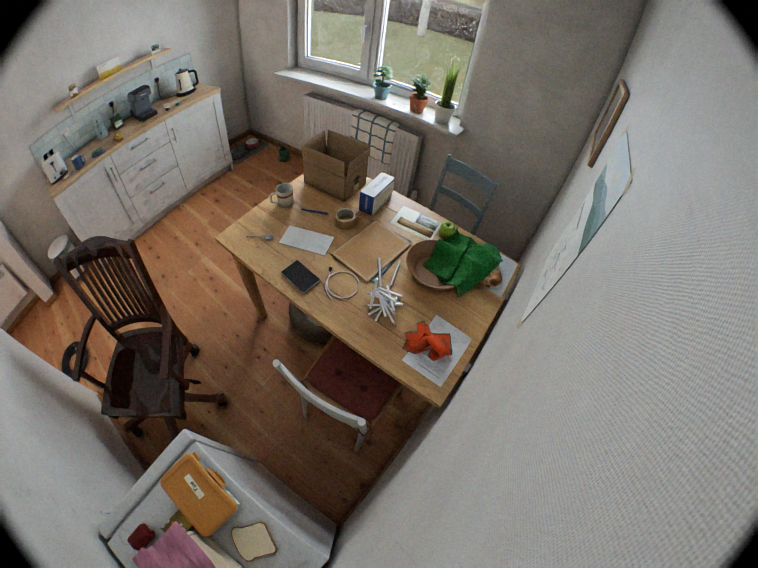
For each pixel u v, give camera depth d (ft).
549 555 0.386
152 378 4.141
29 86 2.934
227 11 6.300
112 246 3.249
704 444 0.236
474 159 6.468
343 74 7.083
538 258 3.588
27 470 1.413
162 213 7.752
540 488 0.606
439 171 7.258
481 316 4.166
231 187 8.680
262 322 6.433
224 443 4.967
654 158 0.934
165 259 7.030
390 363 3.690
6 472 1.089
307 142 4.776
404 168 7.428
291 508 3.185
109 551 1.665
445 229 4.708
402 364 3.697
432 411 4.798
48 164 4.030
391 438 5.425
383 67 5.806
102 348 5.471
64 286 6.127
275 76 7.893
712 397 0.267
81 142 5.153
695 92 0.608
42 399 2.590
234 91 8.694
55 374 3.465
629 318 0.687
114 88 5.144
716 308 0.339
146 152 6.086
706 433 0.244
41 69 2.972
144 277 3.594
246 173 9.090
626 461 0.388
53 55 3.036
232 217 7.996
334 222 4.811
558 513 0.467
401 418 5.172
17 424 1.704
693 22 0.616
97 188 5.337
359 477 4.969
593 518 0.363
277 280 4.158
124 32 4.305
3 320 4.470
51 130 4.146
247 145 9.751
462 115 5.888
